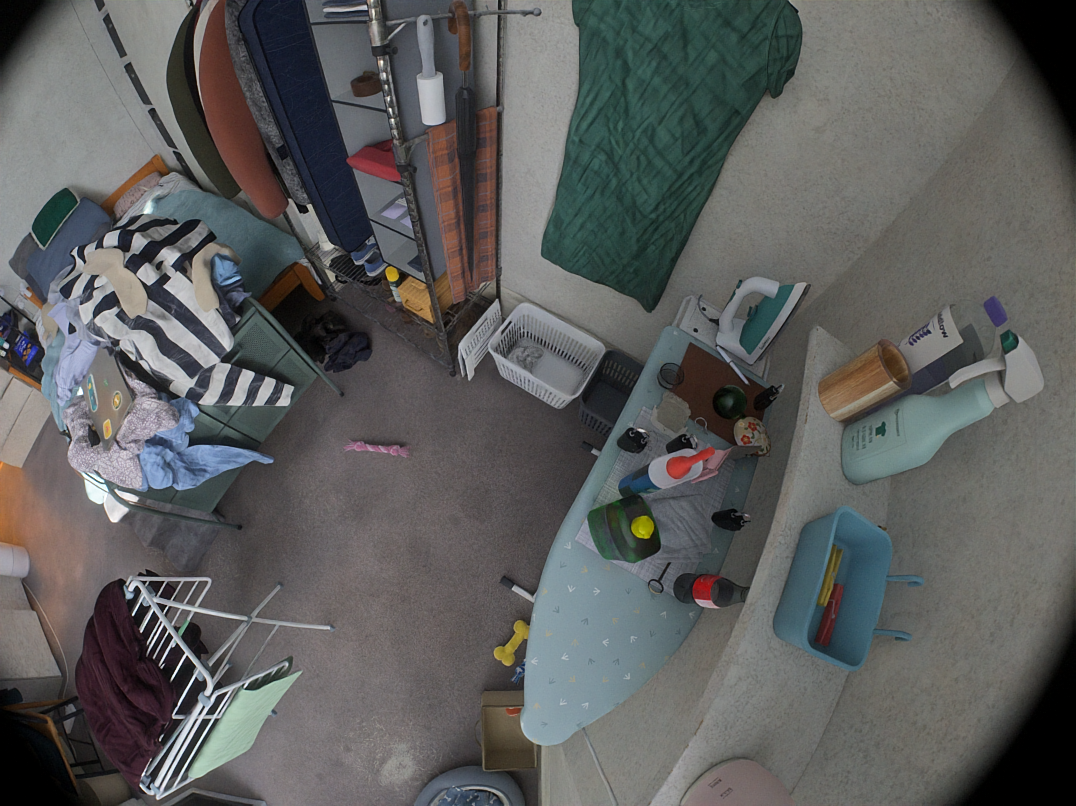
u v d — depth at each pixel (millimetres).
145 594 555
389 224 1009
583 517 661
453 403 1663
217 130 651
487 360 1770
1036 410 150
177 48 511
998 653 94
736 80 505
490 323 1573
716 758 225
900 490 331
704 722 244
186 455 949
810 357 443
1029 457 147
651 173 779
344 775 925
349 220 969
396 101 615
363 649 1185
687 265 1041
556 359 1790
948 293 341
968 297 294
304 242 1566
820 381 411
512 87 854
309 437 1545
